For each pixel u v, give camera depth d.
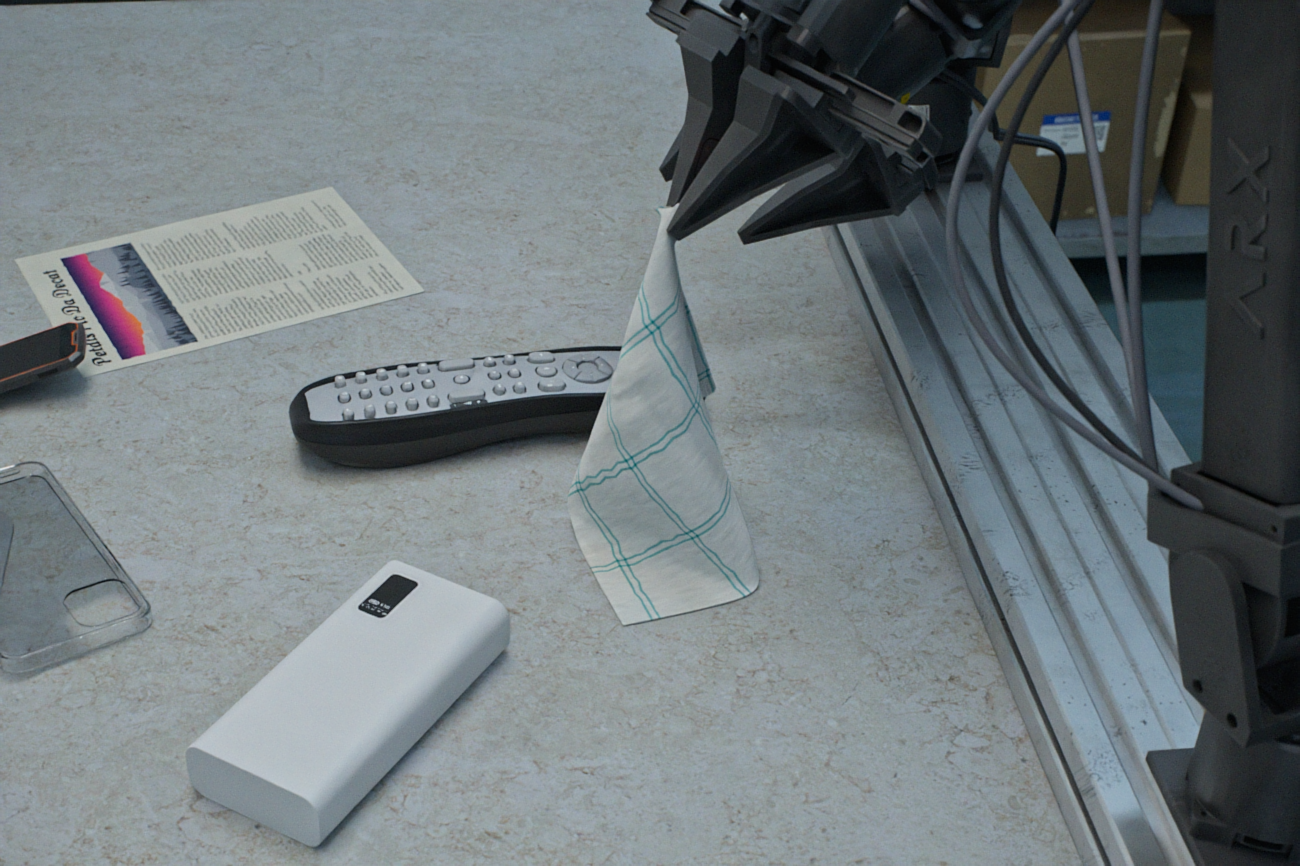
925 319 1.062
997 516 0.909
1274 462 0.657
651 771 0.829
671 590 0.924
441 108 1.341
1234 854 0.733
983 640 0.900
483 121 1.325
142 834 0.797
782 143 0.847
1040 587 0.869
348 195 1.238
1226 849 0.734
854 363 1.088
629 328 0.873
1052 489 0.927
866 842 0.798
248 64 1.394
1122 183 2.473
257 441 1.021
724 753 0.839
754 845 0.796
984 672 0.882
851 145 0.835
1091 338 1.036
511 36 1.439
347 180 1.255
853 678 0.878
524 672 0.879
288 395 1.055
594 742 0.843
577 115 1.335
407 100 1.350
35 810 0.807
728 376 1.076
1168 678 0.820
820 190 0.993
